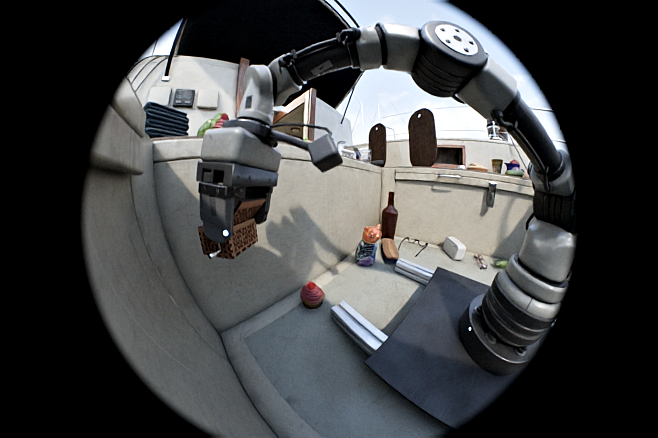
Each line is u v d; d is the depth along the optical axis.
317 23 0.427
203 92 0.392
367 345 0.184
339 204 0.472
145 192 0.081
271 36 0.488
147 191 0.086
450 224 0.550
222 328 0.207
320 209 0.403
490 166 0.583
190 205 0.159
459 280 0.285
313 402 0.104
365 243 0.481
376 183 0.706
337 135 1.338
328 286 0.396
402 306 0.294
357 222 0.600
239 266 0.241
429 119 0.544
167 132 0.132
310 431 0.057
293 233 0.341
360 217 0.615
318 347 0.208
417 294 0.324
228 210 0.106
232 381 0.097
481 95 0.051
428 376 0.098
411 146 0.729
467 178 0.441
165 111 0.114
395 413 0.072
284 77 0.094
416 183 0.633
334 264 0.514
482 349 0.082
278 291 0.327
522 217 0.278
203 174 0.096
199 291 0.176
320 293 0.322
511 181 0.291
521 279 0.073
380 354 0.155
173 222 0.140
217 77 0.420
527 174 0.278
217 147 0.088
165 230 0.130
